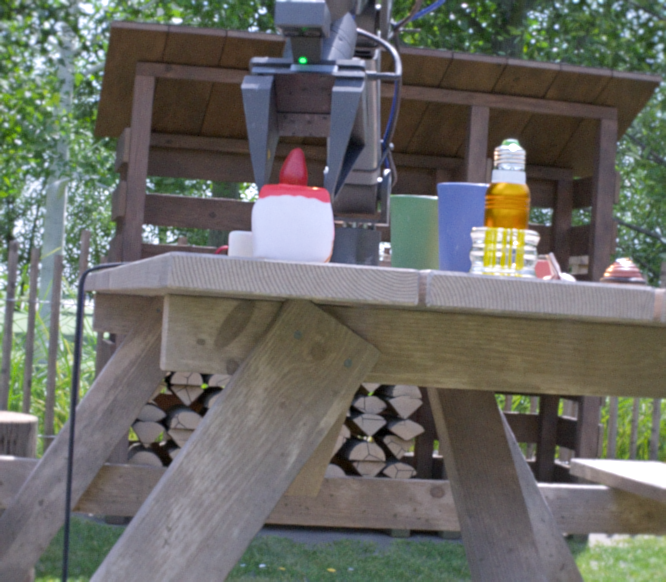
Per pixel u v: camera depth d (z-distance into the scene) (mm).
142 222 5140
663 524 3052
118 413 2832
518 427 5869
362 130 1425
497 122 5560
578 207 5782
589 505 3023
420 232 1868
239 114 5495
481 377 1502
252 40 5066
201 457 1424
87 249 5840
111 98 5380
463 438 1781
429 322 1493
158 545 1417
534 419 5880
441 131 5617
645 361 1532
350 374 1448
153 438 5226
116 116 5492
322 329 1443
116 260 5125
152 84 5143
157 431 5229
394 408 5378
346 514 2938
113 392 2830
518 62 5218
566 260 5836
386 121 5551
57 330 5830
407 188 5790
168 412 5415
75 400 1946
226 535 1428
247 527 1432
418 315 1491
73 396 1944
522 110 5382
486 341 1503
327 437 2711
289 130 1462
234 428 1429
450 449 1765
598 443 5421
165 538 1418
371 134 1906
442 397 1832
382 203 1983
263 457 1434
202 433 1424
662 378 1535
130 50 5106
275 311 1467
